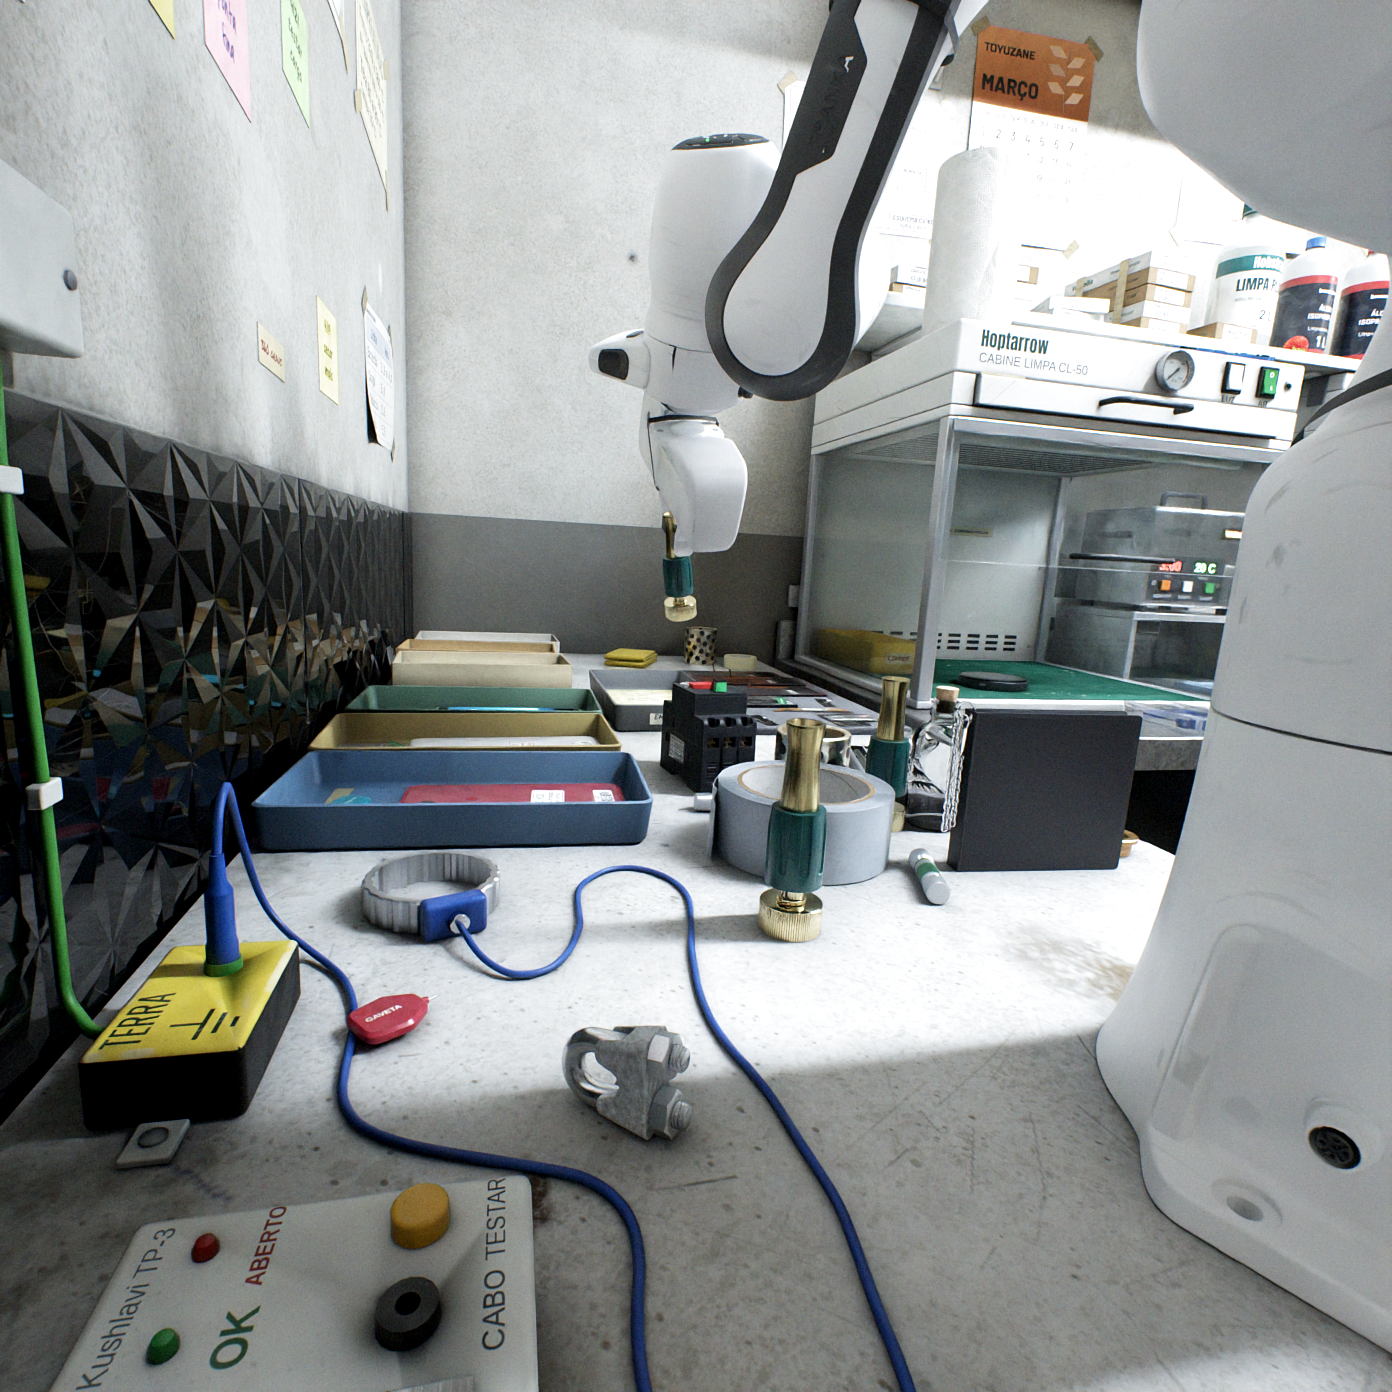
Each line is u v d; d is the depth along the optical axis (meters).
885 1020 0.317
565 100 1.195
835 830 0.439
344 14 0.751
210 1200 0.215
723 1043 0.293
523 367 1.256
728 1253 0.207
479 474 1.273
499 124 1.181
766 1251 0.208
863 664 1.217
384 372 0.998
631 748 0.731
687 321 0.581
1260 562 0.242
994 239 0.944
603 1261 0.203
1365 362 0.269
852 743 0.801
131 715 0.325
